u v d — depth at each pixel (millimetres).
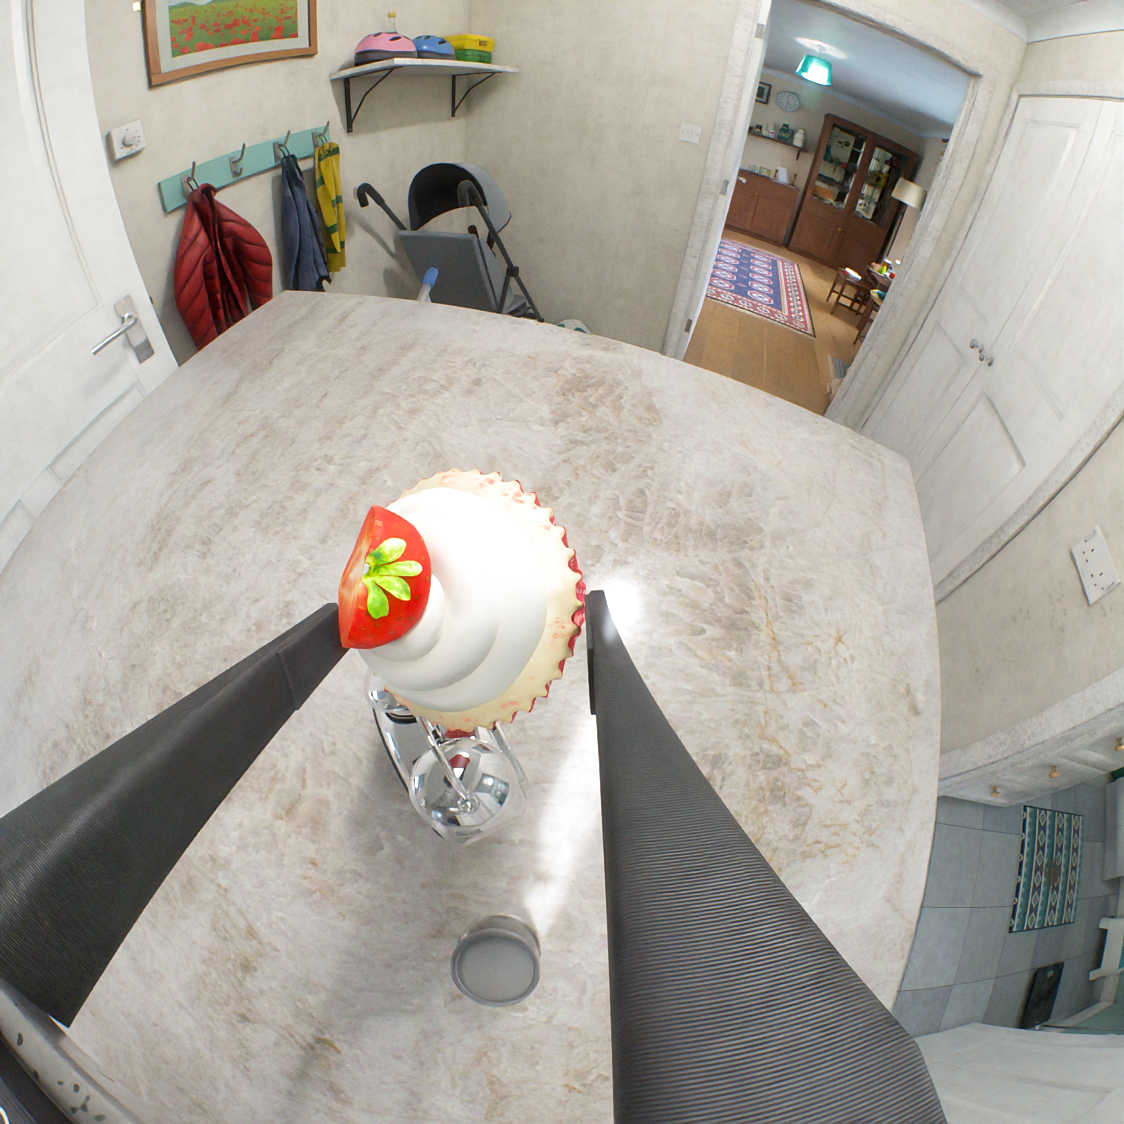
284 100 639
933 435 1217
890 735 350
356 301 721
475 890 270
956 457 1062
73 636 318
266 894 240
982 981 640
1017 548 719
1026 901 776
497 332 658
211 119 500
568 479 489
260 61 472
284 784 293
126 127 310
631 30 867
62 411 486
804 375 2394
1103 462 446
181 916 206
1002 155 594
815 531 482
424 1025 202
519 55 1050
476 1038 200
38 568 352
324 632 98
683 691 369
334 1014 194
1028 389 710
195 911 213
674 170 1355
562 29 915
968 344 1012
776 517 488
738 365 2333
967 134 647
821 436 589
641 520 466
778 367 2395
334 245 1118
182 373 594
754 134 3412
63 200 255
